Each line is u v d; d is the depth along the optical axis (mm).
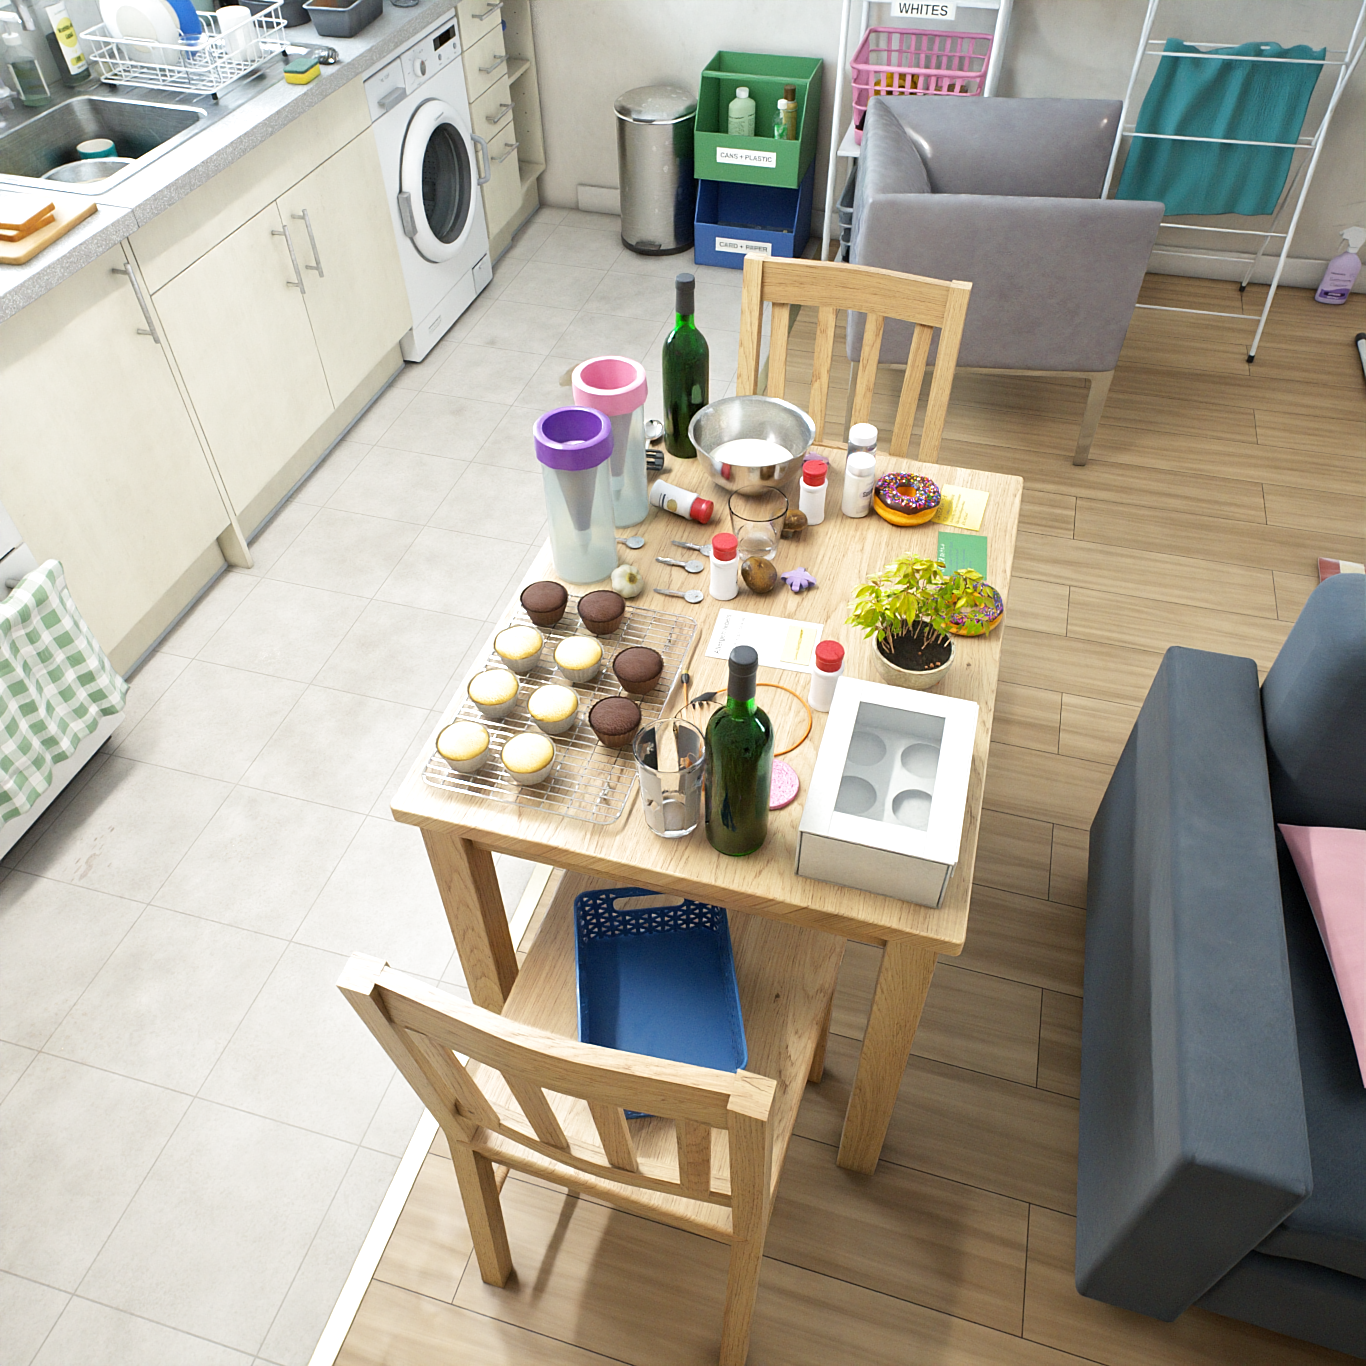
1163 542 2857
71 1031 1956
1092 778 2320
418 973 2022
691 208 3969
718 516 1741
